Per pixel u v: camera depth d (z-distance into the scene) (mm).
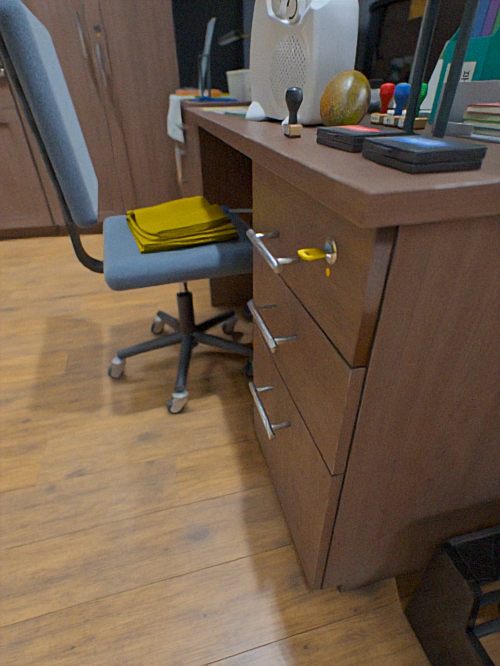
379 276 327
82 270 1970
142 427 1059
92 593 718
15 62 624
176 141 2249
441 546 546
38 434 1044
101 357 1335
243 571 744
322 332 442
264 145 486
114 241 972
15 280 1876
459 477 565
